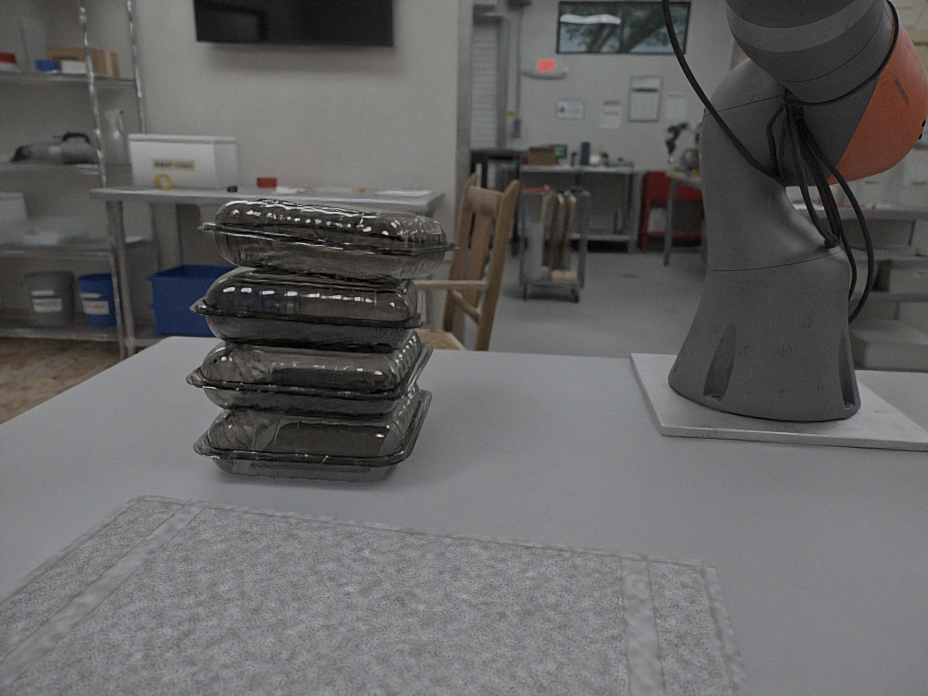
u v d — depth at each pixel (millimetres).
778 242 879
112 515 652
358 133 3712
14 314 4000
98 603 532
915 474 784
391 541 618
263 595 543
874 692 471
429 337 2502
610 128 8046
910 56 773
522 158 7543
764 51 723
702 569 590
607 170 7434
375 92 3651
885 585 585
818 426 874
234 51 3658
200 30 3561
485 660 481
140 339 3424
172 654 482
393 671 469
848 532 662
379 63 3612
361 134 3712
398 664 475
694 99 7893
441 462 781
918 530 670
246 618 517
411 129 3684
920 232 3608
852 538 652
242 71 3681
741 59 3456
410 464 774
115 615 519
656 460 799
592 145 8110
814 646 511
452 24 3534
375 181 3770
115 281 3563
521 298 5474
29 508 671
